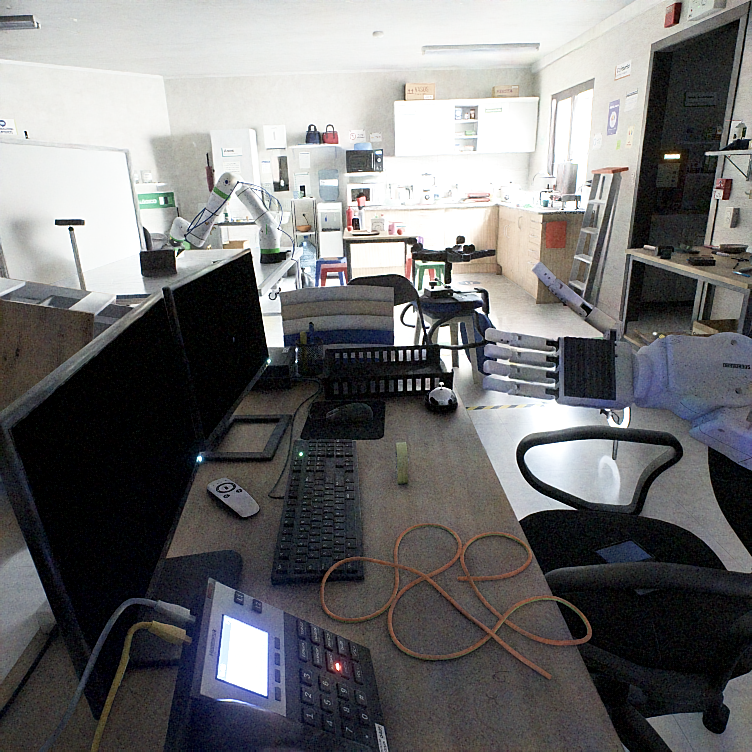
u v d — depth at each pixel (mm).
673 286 5221
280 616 603
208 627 527
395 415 1360
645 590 1118
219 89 6982
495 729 588
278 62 6339
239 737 418
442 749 569
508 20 4862
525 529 1347
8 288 2393
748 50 3194
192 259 4049
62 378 504
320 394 1505
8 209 2921
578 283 5269
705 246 3456
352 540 874
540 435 1391
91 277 3431
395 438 1242
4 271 2842
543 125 6756
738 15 3243
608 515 1382
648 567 888
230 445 1235
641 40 4380
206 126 7123
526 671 655
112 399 610
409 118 6868
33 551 437
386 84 7017
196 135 7156
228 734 417
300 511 954
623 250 4837
